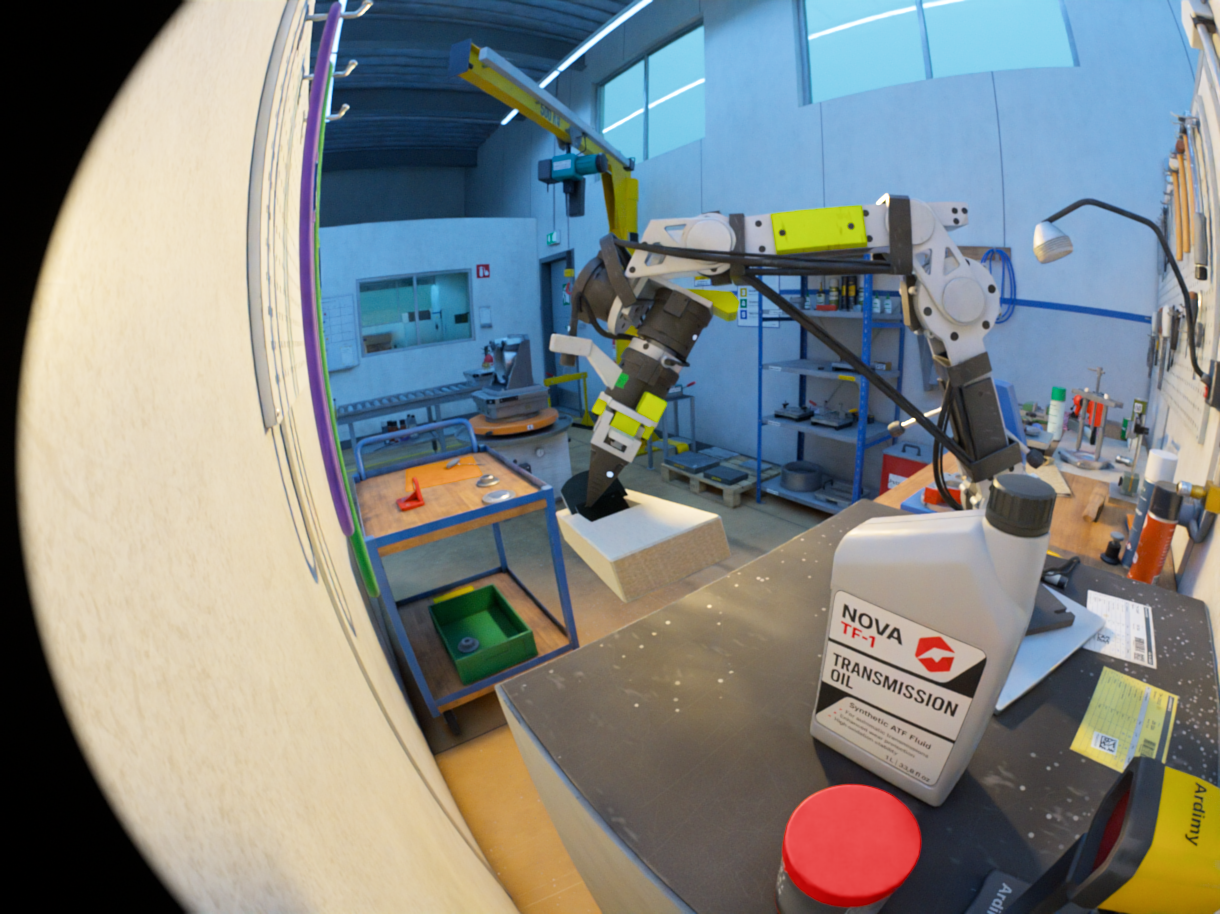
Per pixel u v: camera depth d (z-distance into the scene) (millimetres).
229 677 122
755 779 331
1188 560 608
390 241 4725
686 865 255
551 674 449
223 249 208
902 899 213
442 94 4873
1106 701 341
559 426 3400
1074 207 700
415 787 517
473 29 3481
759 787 323
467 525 1259
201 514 145
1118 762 268
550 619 1775
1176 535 754
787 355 3529
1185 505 638
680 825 289
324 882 101
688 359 4347
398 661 1680
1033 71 1693
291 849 94
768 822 290
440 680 1377
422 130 5986
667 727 389
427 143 6609
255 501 260
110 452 66
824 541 732
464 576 2397
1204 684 307
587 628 2032
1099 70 1414
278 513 335
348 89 3907
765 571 653
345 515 479
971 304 380
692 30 3491
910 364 2832
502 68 1669
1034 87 1733
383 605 2054
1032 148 1890
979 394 408
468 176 8094
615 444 387
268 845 80
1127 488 1018
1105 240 1770
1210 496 460
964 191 2268
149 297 96
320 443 445
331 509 925
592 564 356
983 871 218
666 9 3413
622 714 402
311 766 174
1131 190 1570
